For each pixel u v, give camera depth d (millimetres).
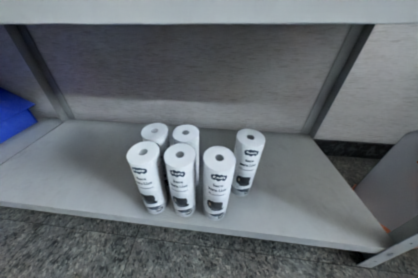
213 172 264
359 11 117
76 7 136
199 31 471
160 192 339
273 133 630
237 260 380
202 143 581
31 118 678
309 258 382
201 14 129
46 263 376
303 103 562
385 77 485
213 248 399
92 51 541
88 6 134
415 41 426
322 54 469
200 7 126
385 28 418
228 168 263
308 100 553
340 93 527
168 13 131
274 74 517
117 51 532
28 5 139
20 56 582
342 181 444
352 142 622
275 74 516
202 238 418
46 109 716
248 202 394
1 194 414
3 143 584
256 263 375
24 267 370
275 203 391
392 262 376
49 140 597
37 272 363
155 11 131
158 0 127
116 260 380
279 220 358
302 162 503
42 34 528
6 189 426
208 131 642
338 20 121
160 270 365
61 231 432
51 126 675
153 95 612
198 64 526
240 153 333
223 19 129
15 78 639
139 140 596
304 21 124
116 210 378
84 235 424
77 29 506
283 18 124
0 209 483
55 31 517
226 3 123
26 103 654
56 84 634
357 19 119
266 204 389
